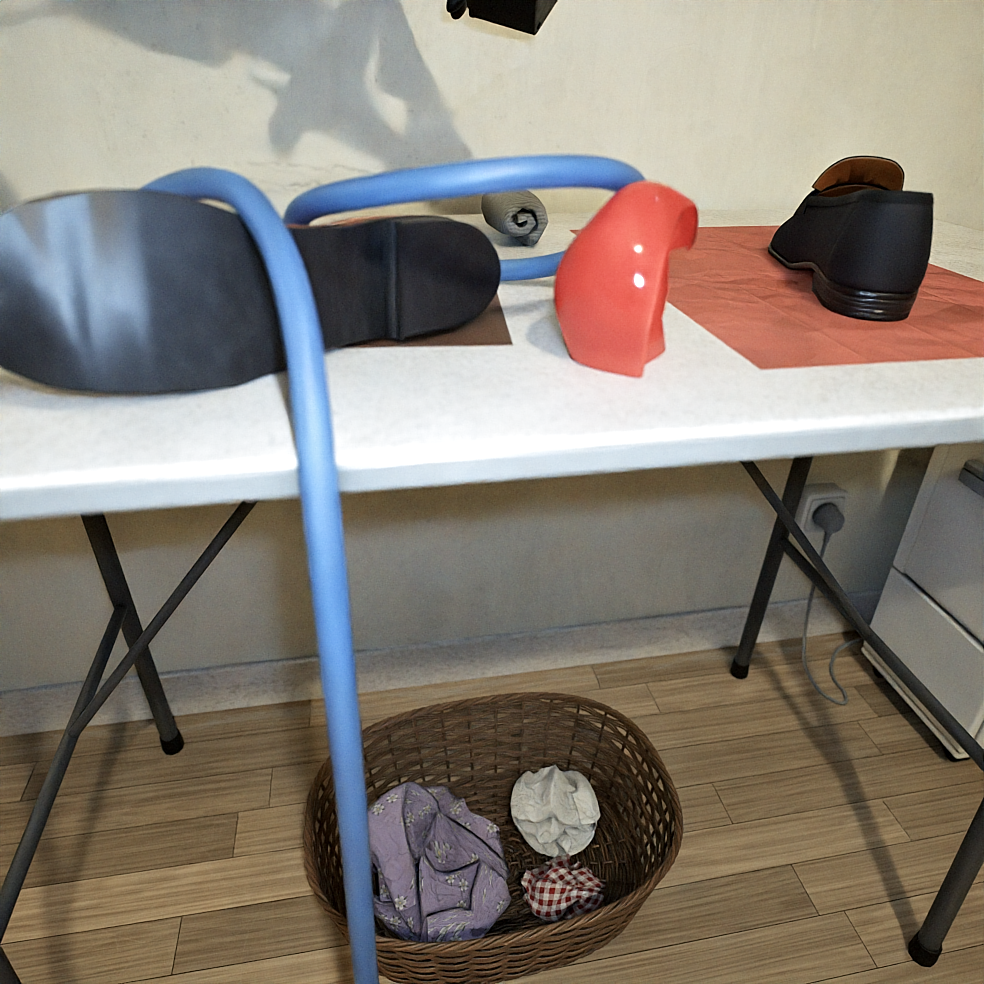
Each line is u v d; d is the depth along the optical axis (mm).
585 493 1111
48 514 312
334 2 742
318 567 319
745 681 1256
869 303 503
